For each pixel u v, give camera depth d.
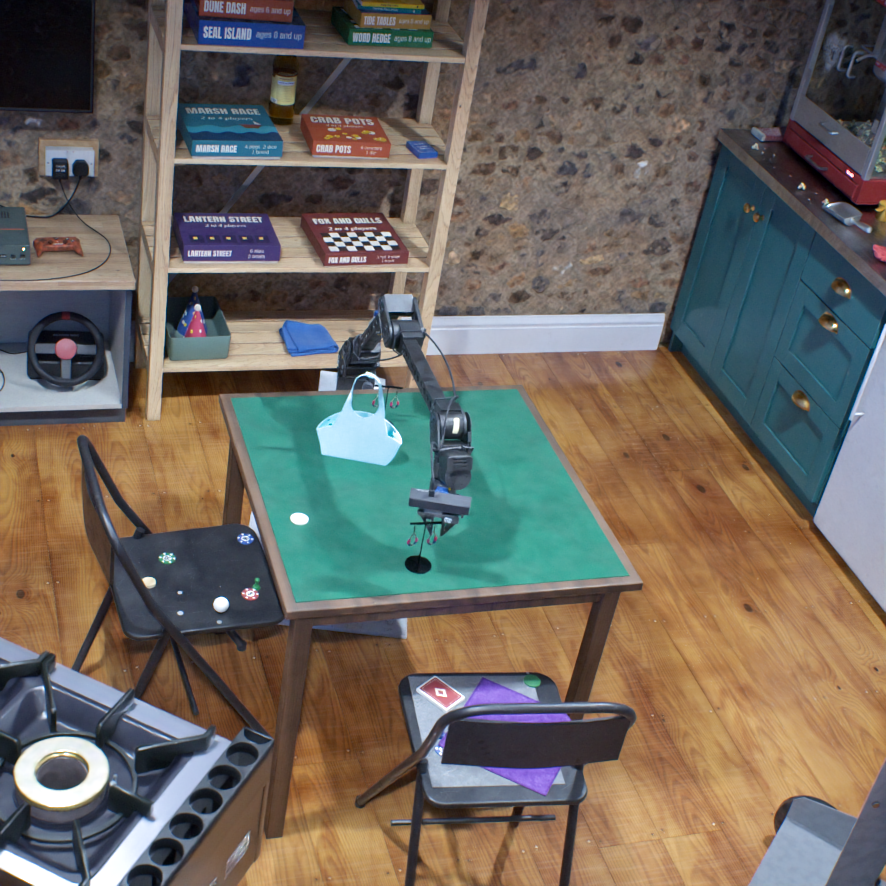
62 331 4.633
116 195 4.540
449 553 3.077
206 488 4.349
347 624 3.921
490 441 3.463
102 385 4.547
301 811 3.373
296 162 4.215
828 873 3.303
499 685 3.170
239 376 4.898
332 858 3.273
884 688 4.070
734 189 4.997
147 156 4.403
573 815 3.030
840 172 4.640
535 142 4.873
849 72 4.530
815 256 4.536
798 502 4.793
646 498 4.672
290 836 3.307
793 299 4.664
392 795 3.457
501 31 4.595
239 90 4.455
